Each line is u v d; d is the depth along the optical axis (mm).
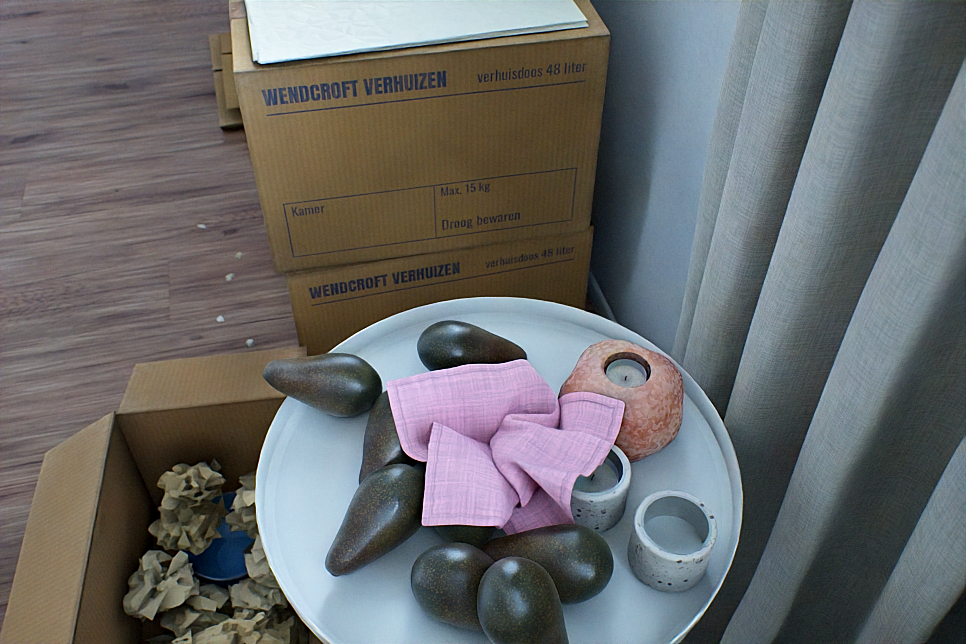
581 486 819
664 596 789
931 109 646
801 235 725
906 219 593
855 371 677
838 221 705
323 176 1236
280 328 1721
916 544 688
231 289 1796
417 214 1315
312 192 1250
